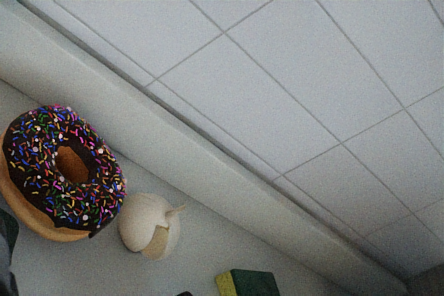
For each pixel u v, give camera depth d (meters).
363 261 0.774
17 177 0.374
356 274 0.798
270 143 0.593
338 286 0.821
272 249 0.706
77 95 0.477
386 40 0.501
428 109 0.580
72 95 0.477
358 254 0.769
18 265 0.382
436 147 0.632
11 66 0.444
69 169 0.441
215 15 0.461
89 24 0.453
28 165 0.377
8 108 0.447
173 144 0.539
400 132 0.604
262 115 0.559
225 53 0.493
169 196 0.577
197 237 0.583
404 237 0.784
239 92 0.531
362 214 0.722
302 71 0.520
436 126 0.603
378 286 0.841
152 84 0.511
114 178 0.432
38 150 0.388
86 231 0.409
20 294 0.371
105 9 0.444
